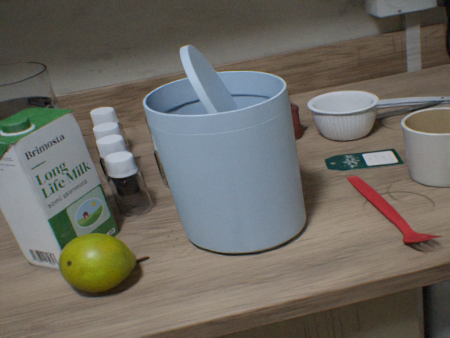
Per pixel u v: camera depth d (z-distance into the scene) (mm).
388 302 686
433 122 795
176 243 733
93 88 1041
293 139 658
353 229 711
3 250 769
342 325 688
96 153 1001
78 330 615
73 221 697
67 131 672
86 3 973
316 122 919
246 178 630
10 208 677
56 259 702
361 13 1084
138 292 657
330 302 629
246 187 636
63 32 988
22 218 679
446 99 991
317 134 956
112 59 1028
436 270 640
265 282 645
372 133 934
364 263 652
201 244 699
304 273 650
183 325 603
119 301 648
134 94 1055
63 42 996
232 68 1071
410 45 1123
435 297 730
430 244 666
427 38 1125
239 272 666
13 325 635
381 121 969
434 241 670
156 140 644
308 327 678
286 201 669
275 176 644
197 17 1024
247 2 1030
